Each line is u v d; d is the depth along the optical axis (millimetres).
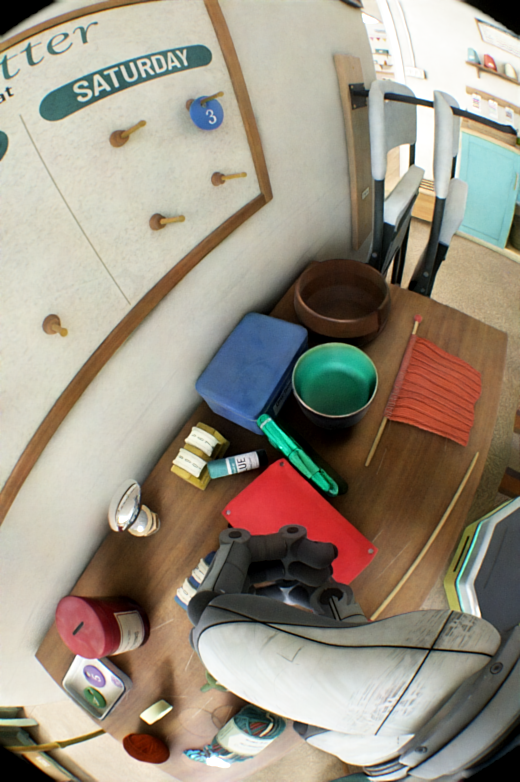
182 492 453
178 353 460
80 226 230
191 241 360
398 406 444
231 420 492
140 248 303
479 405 417
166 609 362
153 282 341
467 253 1650
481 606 585
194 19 135
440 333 498
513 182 1058
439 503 365
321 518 329
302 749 549
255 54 254
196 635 88
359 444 436
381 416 450
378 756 72
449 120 300
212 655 80
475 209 1445
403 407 436
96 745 501
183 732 233
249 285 538
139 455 472
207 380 454
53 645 327
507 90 602
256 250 510
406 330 516
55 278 234
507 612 532
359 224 811
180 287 406
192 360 495
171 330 428
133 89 176
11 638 275
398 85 438
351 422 413
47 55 68
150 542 420
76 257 244
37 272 215
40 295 228
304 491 349
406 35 686
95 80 137
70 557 396
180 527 425
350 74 413
